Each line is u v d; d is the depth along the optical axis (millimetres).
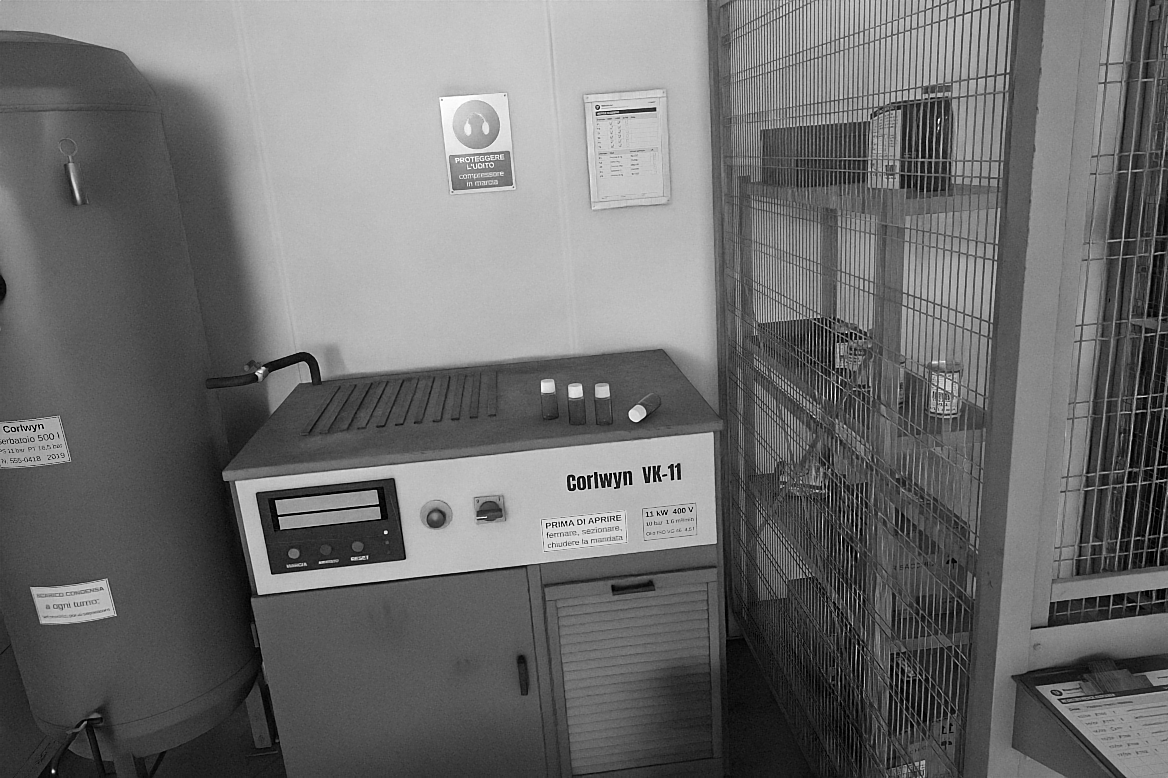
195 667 2123
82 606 1961
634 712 2039
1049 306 1062
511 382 2301
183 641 2091
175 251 2025
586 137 2489
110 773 2504
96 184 1811
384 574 1885
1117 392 2795
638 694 2026
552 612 1937
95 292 1837
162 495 2004
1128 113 2609
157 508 1999
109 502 1929
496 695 1996
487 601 1926
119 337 1885
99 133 1807
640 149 2516
